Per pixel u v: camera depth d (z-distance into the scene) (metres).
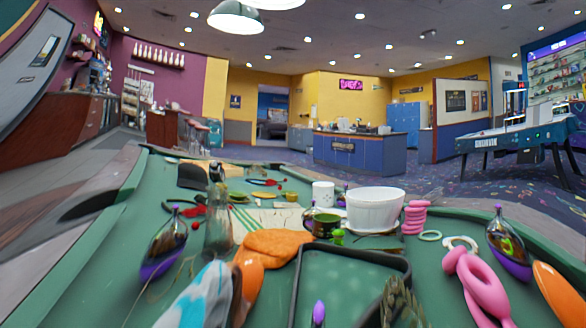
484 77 7.900
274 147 9.457
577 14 4.801
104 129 4.144
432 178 4.098
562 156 3.240
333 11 4.680
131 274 0.471
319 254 0.535
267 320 0.377
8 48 2.378
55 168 2.629
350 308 0.389
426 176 4.351
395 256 0.477
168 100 7.152
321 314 0.272
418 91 10.015
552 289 0.417
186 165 1.066
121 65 6.549
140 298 0.431
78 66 3.794
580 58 5.061
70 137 3.023
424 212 0.676
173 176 1.080
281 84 10.900
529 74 6.499
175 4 4.589
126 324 0.407
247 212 0.831
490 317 0.404
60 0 2.868
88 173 2.427
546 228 0.553
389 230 0.679
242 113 9.636
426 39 6.157
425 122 9.104
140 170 0.903
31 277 0.476
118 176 0.793
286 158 7.013
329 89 9.640
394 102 10.363
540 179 2.472
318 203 1.037
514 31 5.732
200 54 8.247
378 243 0.598
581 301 0.411
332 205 1.051
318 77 9.604
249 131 9.525
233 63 9.495
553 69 5.787
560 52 5.717
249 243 0.523
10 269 0.507
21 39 2.442
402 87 10.760
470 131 6.550
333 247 0.548
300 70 10.077
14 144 2.835
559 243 0.518
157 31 6.330
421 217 0.664
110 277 0.476
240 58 8.579
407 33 5.743
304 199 1.164
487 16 4.816
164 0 4.429
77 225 0.564
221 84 8.316
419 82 10.118
